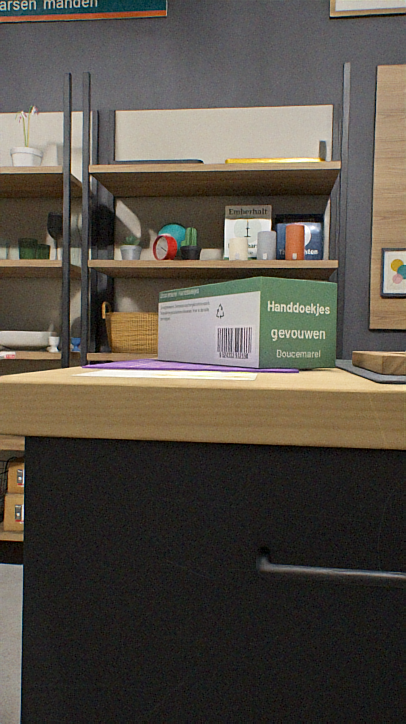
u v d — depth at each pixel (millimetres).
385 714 419
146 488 434
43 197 2640
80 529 441
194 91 2565
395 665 417
